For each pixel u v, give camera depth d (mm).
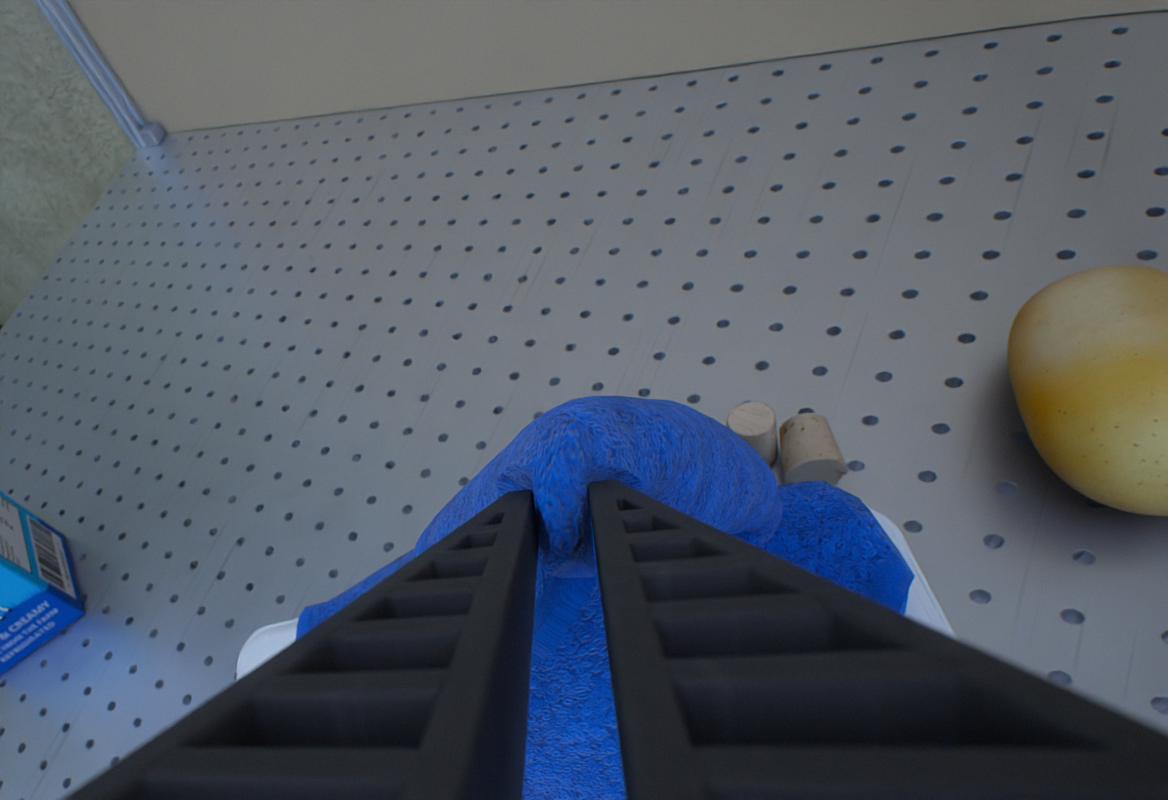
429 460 433
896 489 315
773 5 444
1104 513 280
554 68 540
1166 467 244
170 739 50
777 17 448
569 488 105
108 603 492
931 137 392
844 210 393
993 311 334
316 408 496
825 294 374
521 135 544
